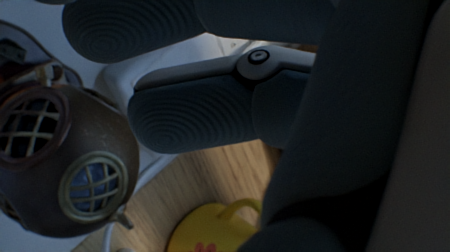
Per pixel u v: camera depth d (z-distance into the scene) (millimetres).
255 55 142
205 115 142
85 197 542
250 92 141
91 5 134
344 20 50
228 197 903
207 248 836
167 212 849
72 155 533
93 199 543
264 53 142
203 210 866
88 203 551
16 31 598
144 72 687
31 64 602
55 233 557
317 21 123
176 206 854
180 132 143
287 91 137
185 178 844
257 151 901
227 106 141
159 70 147
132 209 814
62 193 534
